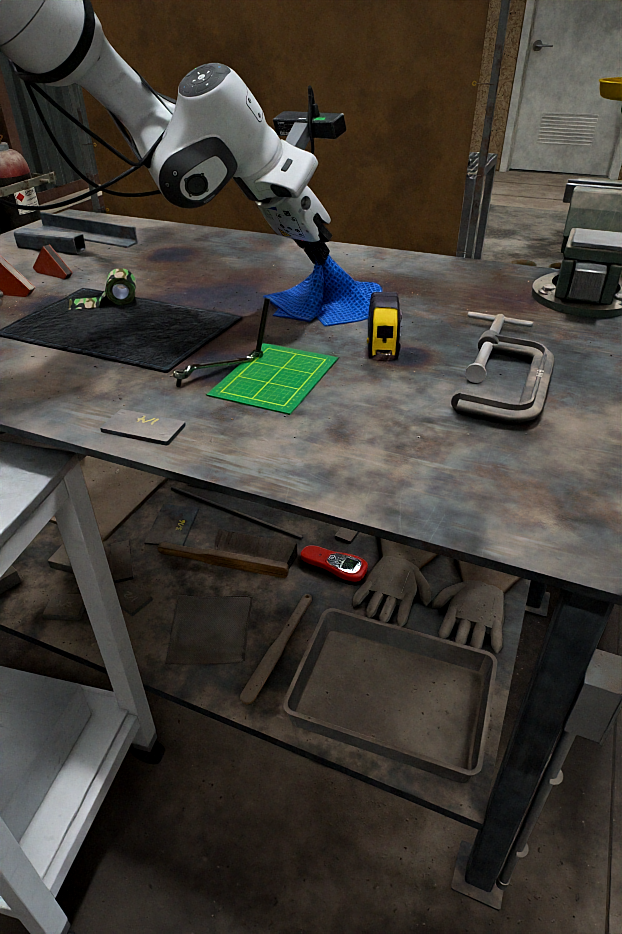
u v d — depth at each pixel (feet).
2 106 10.361
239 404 2.853
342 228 8.255
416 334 3.430
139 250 4.644
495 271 4.210
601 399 2.856
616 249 3.340
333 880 3.850
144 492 5.611
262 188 2.968
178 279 4.148
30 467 2.813
